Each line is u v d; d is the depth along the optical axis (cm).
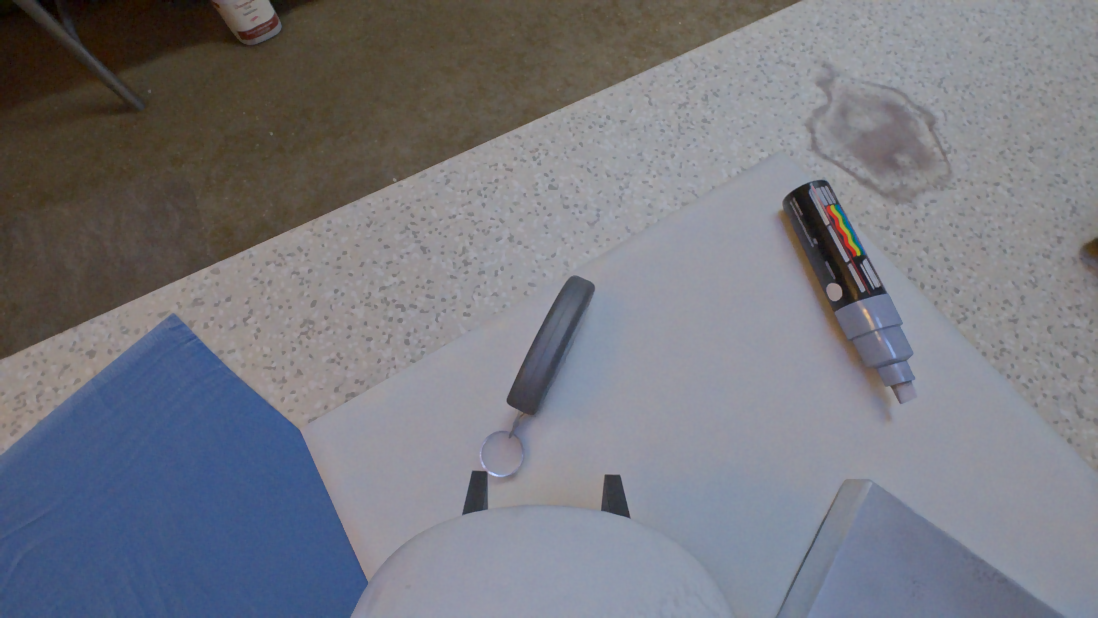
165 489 19.2
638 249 24.0
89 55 120.2
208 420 20.2
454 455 20.1
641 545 8.0
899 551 17.9
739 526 19.6
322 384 21.1
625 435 20.7
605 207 24.9
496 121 140.2
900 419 21.4
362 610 7.6
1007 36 30.5
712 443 20.7
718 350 22.3
